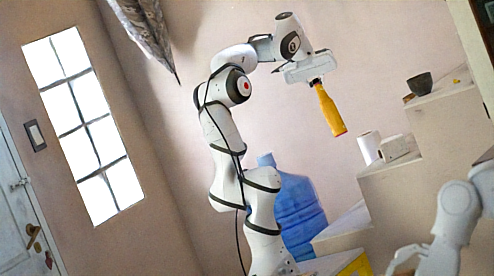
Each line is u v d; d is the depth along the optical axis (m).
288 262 4.372
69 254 5.231
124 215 5.568
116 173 5.614
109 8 5.767
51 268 5.073
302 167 5.510
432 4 5.030
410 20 5.092
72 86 5.531
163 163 5.855
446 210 2.524
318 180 5.490
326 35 5.287
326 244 4.641
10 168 5.089
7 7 5.318
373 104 5.269
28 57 5.356
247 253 5.767
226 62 4.411
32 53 5.382
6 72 5.213
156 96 5.774
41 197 5.187
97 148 5.556
